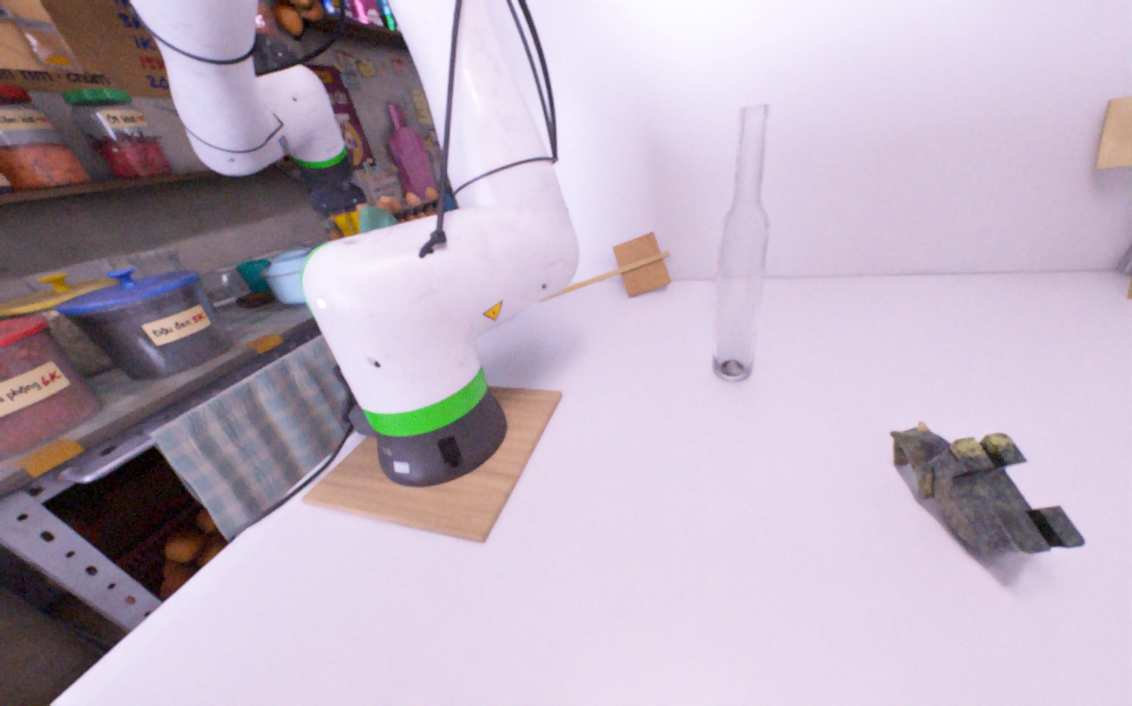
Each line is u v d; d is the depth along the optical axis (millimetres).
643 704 248
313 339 788
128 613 573
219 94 500
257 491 687
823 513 344
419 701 265
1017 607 266
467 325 394
